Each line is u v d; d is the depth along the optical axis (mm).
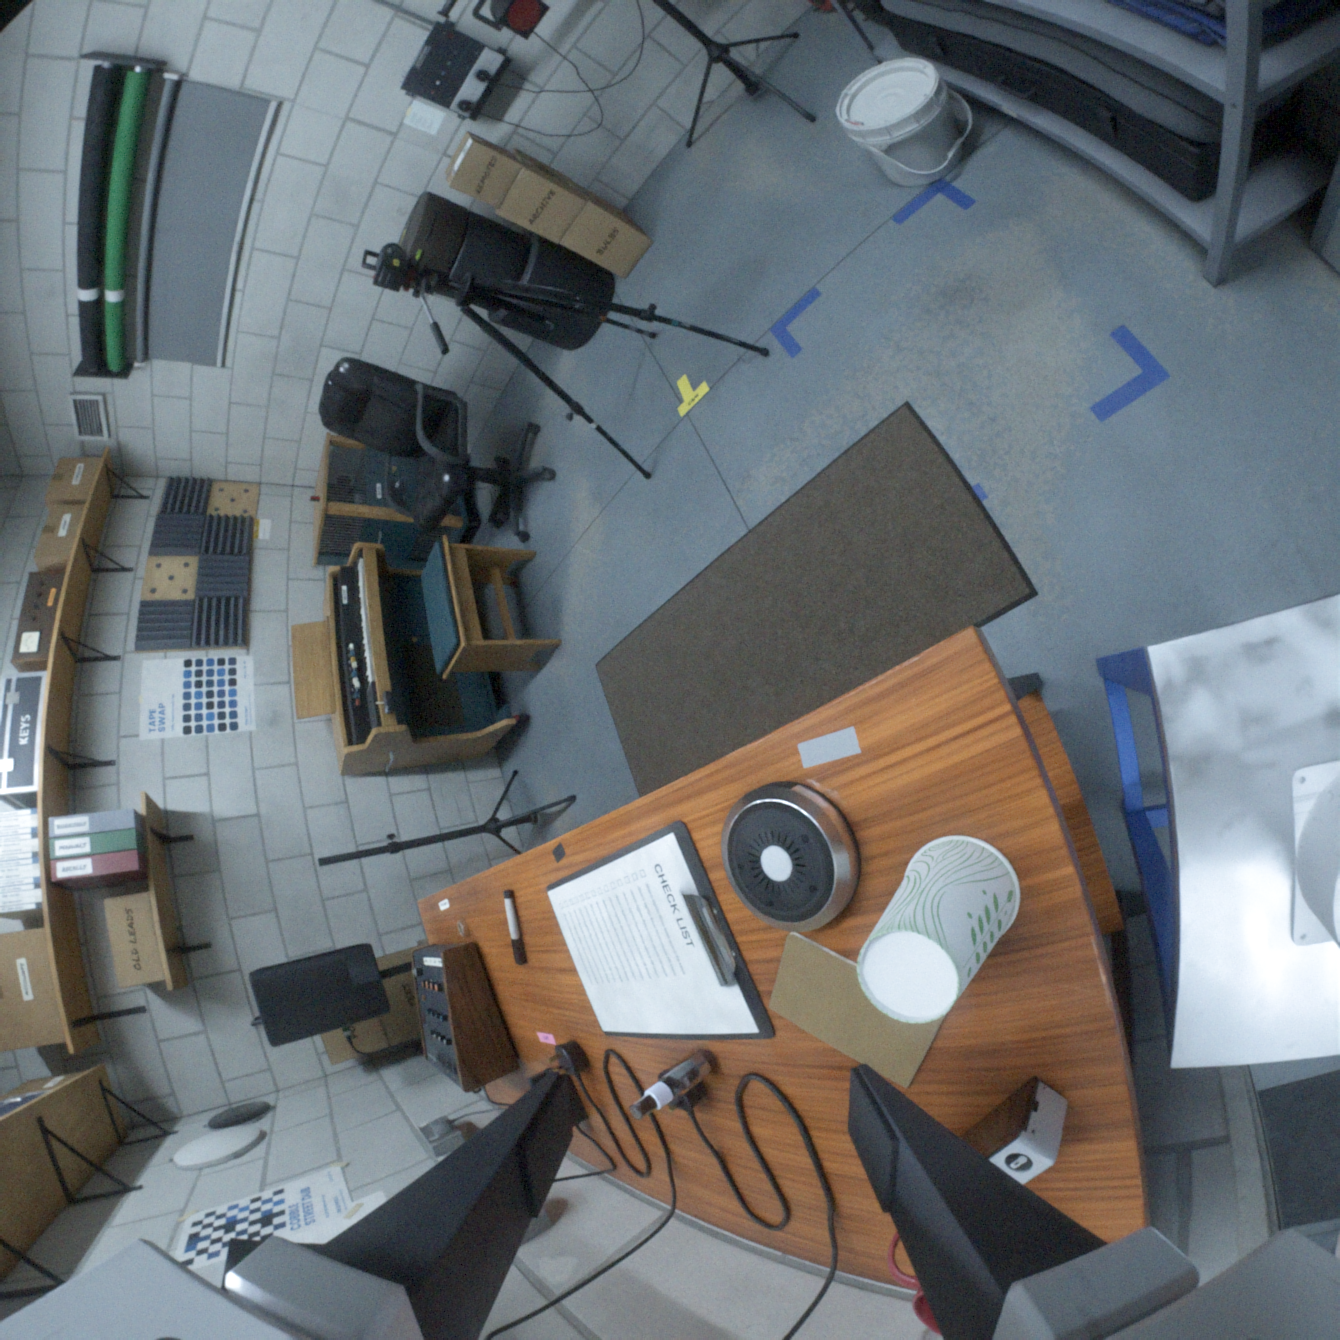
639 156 1511
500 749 2751
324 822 1988
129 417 1441
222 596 1958
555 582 2224
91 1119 603
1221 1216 155
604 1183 642
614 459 1880
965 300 904
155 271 976
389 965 1678
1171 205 437
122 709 1457
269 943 1590
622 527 1866
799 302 1231
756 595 1446
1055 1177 208
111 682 1445
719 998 430
